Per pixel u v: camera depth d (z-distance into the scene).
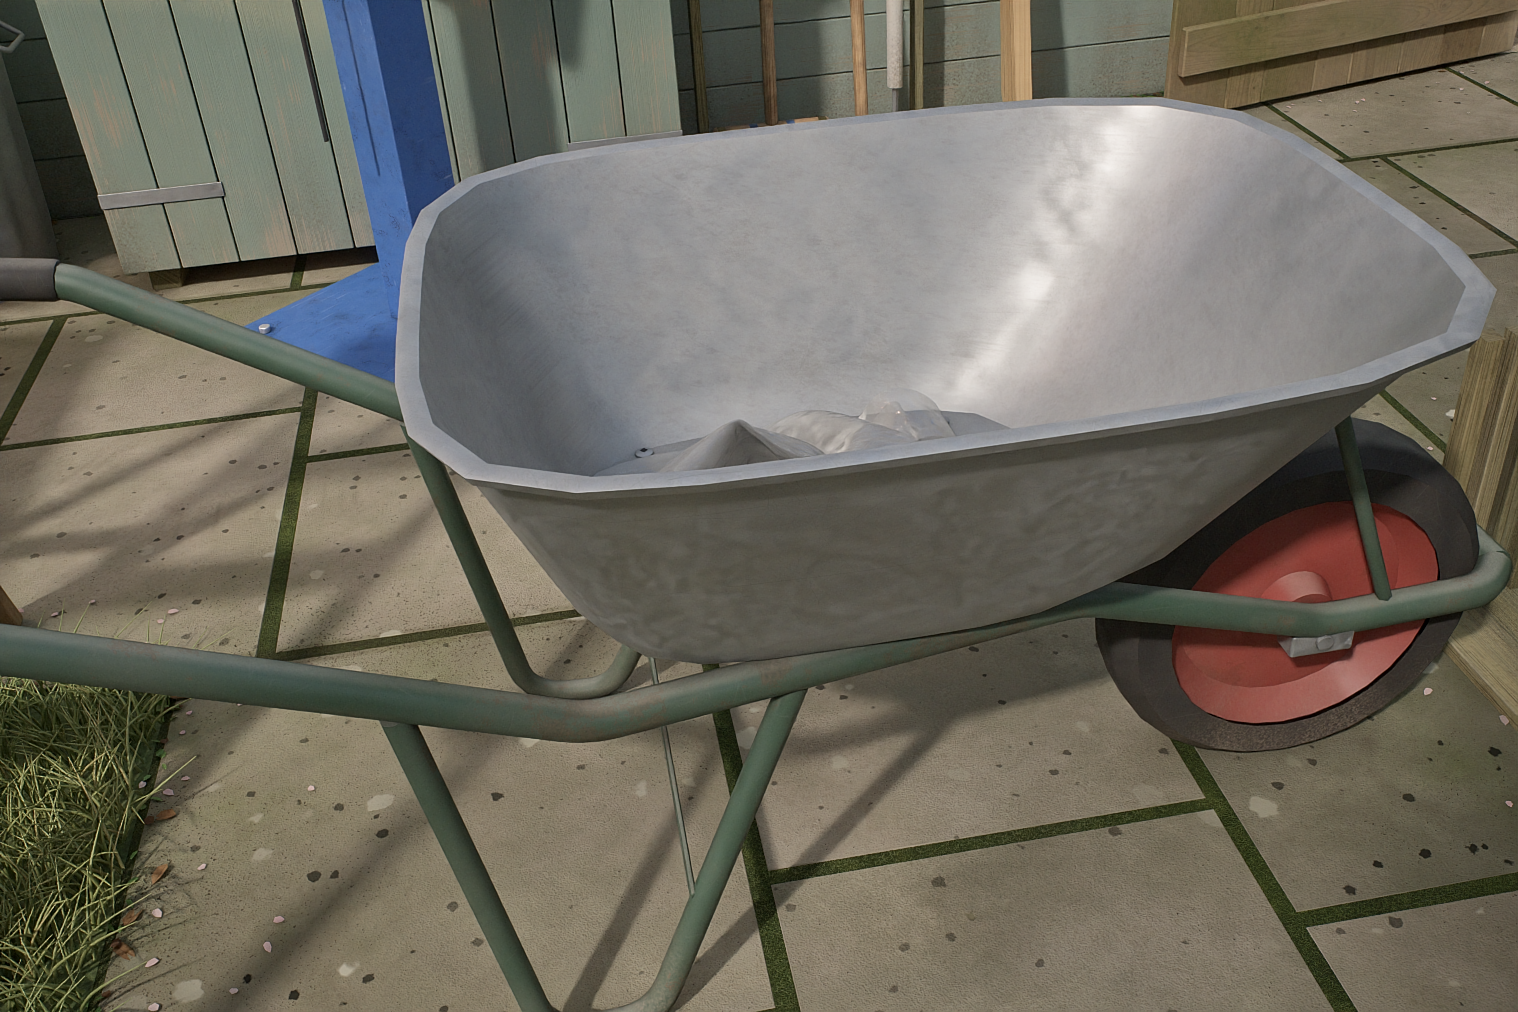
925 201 1.381
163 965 1.316
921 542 0.974
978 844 1.380
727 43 2.916
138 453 2.090
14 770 1.472
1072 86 3.087
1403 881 1.315
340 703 0.979
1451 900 1.295
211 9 2.301
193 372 2.293
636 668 1.625
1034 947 1.276
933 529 0.963
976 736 1.502
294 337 2.348
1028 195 1.381
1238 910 1.297
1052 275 1.382
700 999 1.251
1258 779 1.429
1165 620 1.212
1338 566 1.358
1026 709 1.532
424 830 1.436
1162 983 1.238
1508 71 3.112
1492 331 1.456
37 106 2.762
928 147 1.372
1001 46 2.904
